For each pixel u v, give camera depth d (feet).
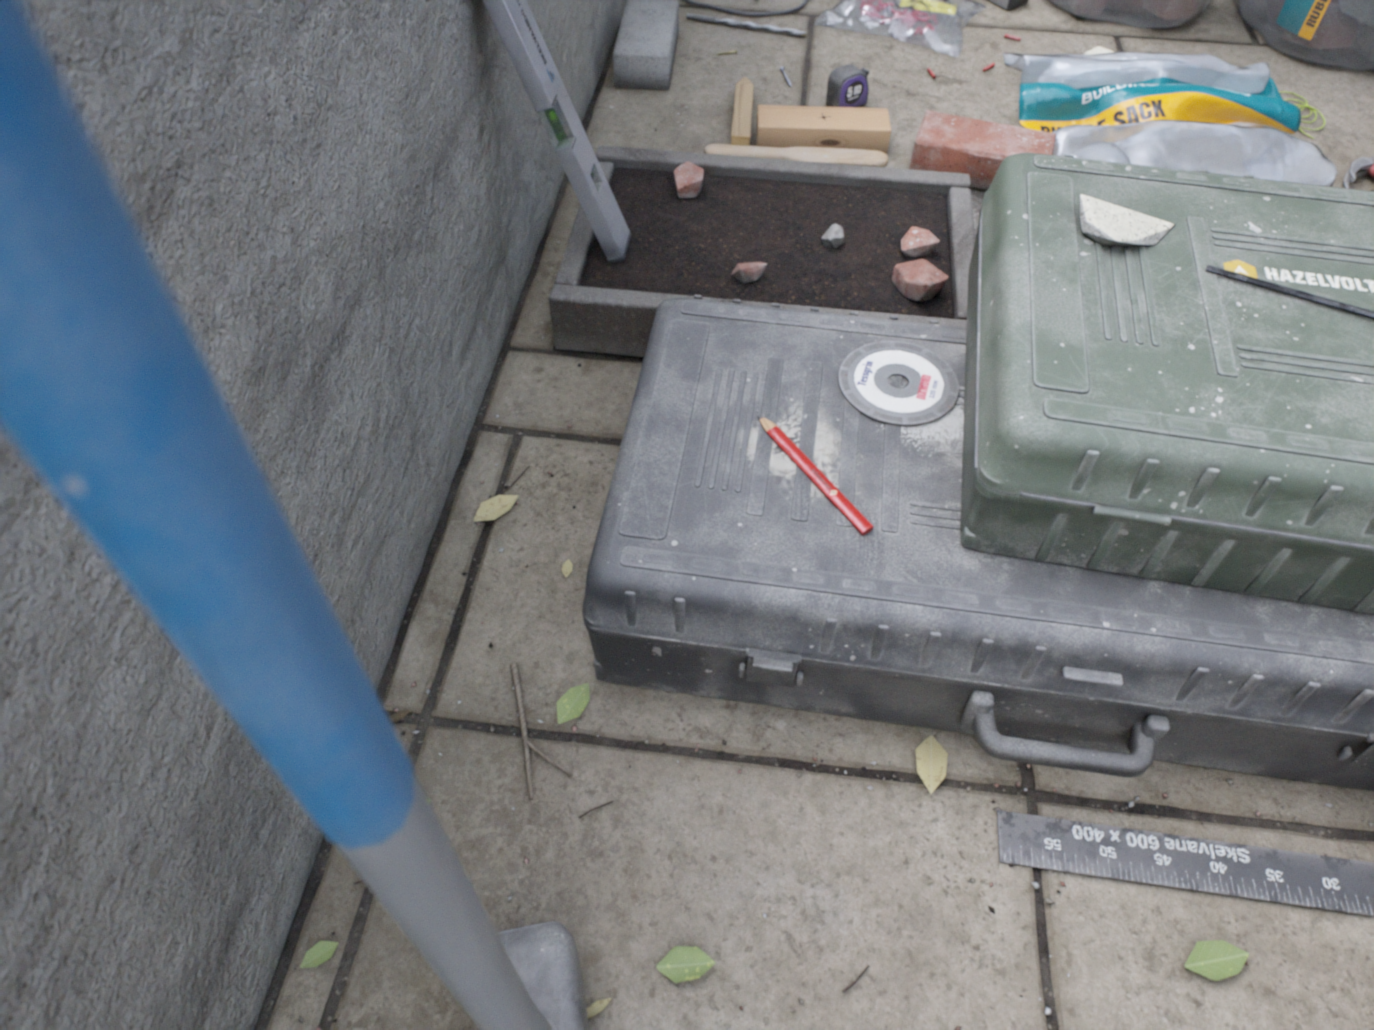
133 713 1.991
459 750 3.186
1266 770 3.102
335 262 2.690
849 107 5.620
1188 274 2.905
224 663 0.760
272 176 2.301
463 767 3.150
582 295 4.142
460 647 3.423
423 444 3.509
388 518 3.253
